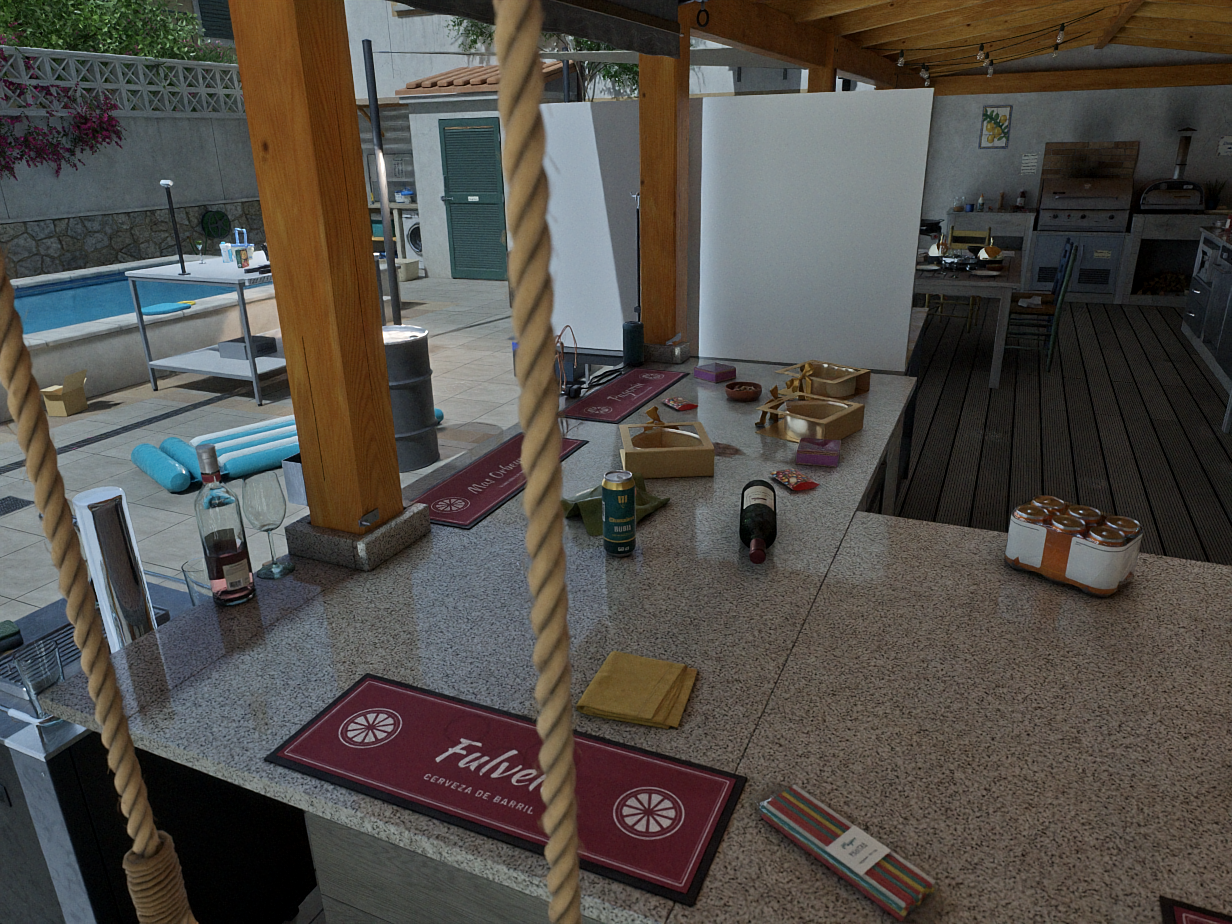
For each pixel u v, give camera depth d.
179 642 1.466
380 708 1.275
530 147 0.454
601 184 3.353
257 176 1.523
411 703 1.285
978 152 9.584
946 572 1.639
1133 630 1.436
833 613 1.508
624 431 2.243
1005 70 9.225
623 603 1.556
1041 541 1.585
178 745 1.213
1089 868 0.977
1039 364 6.714
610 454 2.293
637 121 3.217
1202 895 0.939
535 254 0.474
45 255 9.891
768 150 3.071
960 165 9.700
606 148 3.297
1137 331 7.711
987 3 5.281
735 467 2.183
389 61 12.262
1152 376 6.318
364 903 1.681
